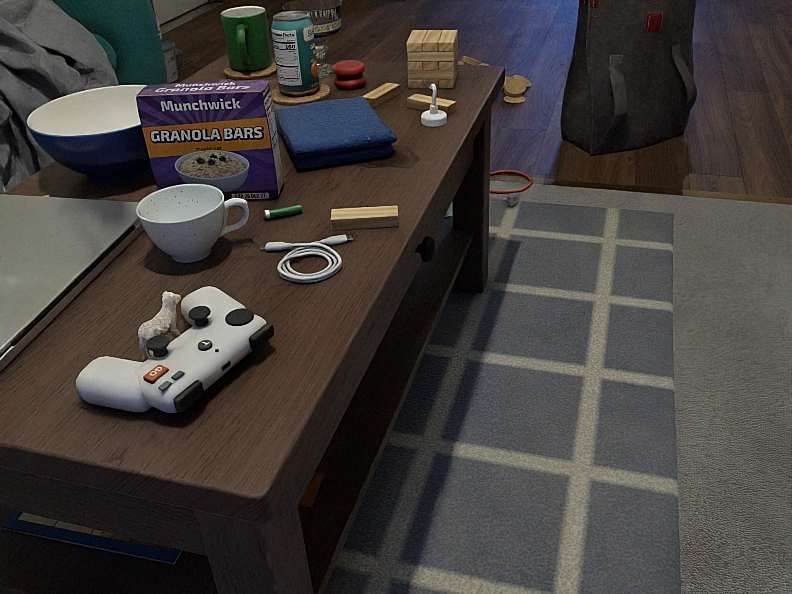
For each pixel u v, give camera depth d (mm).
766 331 1364
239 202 803
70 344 688
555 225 1718
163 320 653
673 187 1863
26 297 725
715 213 1742
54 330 708
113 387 592
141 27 1824
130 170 965
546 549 990
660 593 928
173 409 584
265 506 534
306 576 690
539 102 2406
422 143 1044
